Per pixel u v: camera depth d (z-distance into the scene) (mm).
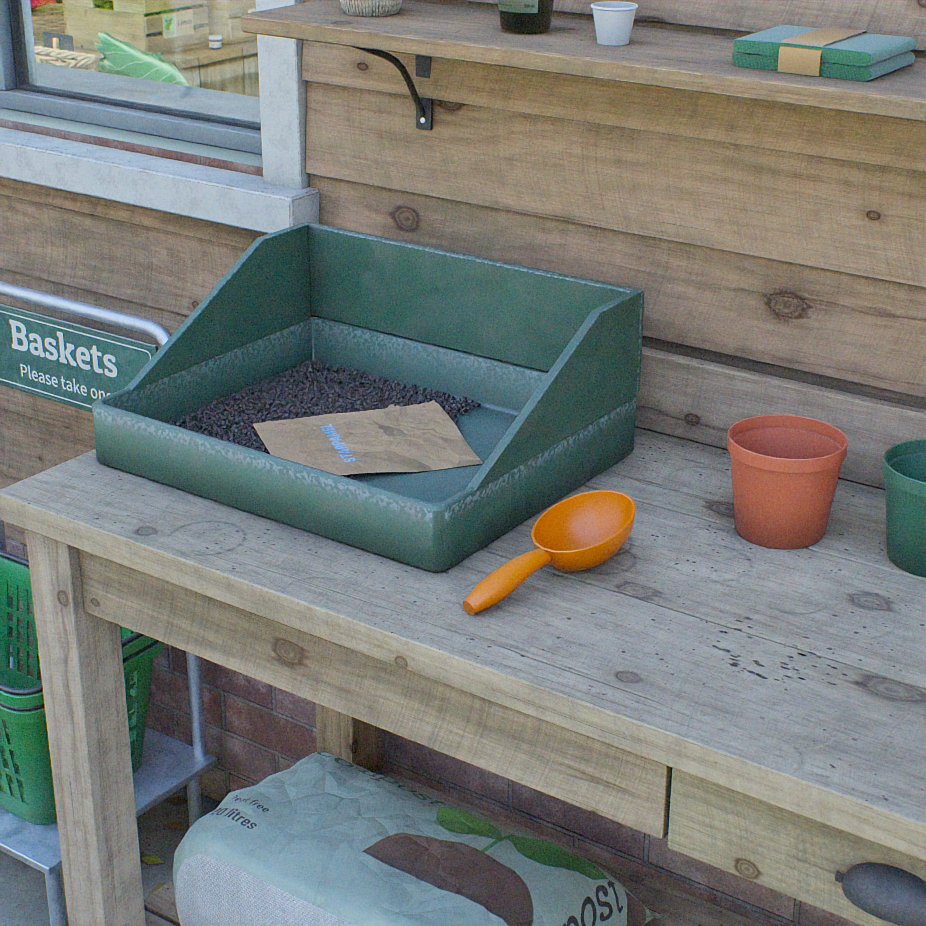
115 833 2083
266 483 1824
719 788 1490
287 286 2183
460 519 1727
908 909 1386
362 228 2294
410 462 1946
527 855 2061
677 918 2230
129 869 2121
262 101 2307
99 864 2073
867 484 1930
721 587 1704
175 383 2053
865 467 1923
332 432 2013
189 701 2833
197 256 2498
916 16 1765
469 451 1984
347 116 2249
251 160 2419
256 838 2070
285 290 2182
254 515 1855
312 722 2670
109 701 2017
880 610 1661
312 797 2151
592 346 1868
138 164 2445
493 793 2489
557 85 2042
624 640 1605
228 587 1731
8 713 2440
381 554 1760
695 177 1979
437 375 2147
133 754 2681
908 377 1901
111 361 2542
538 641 1603
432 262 2092
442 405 2106
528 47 1825
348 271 2176
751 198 1945
